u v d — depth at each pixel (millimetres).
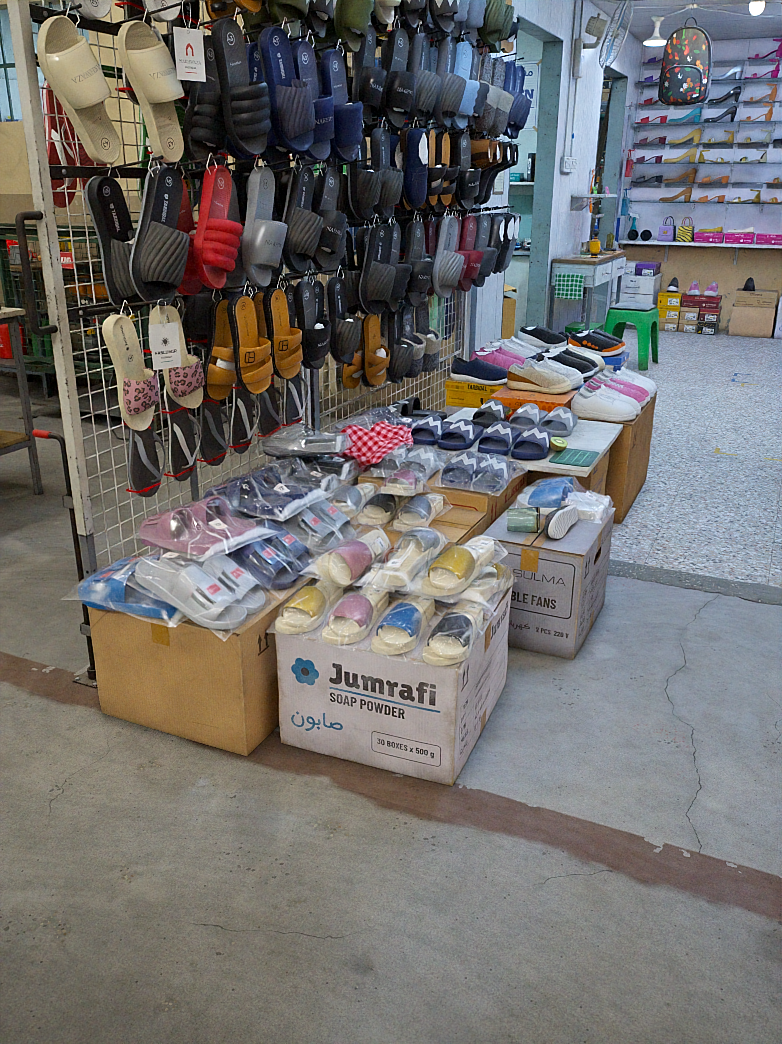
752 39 7174
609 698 2252
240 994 1425
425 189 3079
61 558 3061
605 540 2586
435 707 1862
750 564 3053
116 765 1980
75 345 5539
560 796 1890
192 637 1955
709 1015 1394
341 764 1989
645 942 1528
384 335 3443
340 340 2673
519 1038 1355
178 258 1960
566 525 2437
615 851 1736
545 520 2541
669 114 7601
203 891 1631
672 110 7581
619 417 3278
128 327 1987
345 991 1431
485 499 2547
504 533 2447
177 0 1952
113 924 1557
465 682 1890
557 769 1977
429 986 1441
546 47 5411
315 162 2475
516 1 4513
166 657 2011
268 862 1701
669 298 7786
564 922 1568
